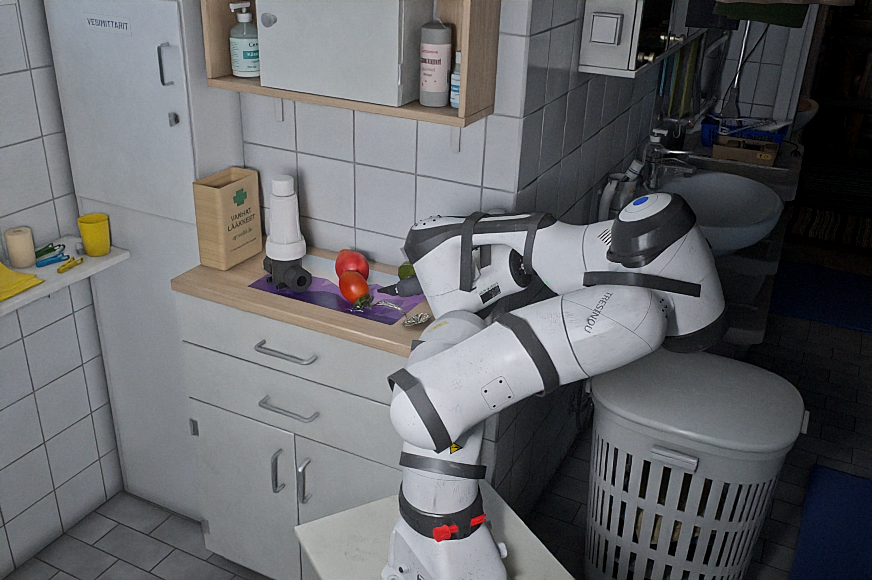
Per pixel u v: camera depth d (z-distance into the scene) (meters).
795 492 2.552
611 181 2.165
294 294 1.746
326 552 1.287
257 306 1.704
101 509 2.379
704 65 3.231
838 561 2.278
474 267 1.336
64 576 2.148
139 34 1.757
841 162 5.750
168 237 1.964
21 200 1.930
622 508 2.067
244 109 1.921
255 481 1.941
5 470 2.062
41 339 2.071
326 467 1.813
